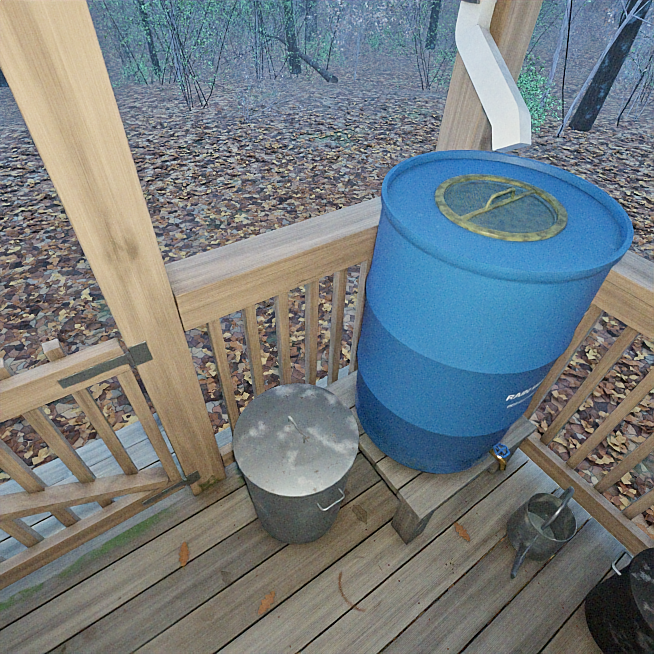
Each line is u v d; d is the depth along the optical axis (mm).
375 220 1290
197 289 1026
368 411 1397
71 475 2068
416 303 964
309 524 1383
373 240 1312
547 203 1023
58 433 1119
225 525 1565
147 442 2009
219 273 1071
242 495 1648
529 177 1122
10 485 2034
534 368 1008
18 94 624
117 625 1336
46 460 2331
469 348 960
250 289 1136
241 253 1137
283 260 1133
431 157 1166
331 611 1386
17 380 925
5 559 1331
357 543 1540
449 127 1346
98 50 646
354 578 1458
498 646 1338
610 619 1271
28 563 1303
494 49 1059
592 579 1487
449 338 962
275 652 1304
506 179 1090
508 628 1373
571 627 1382
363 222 1278
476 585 1458
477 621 1383
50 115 660
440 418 1161
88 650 1288
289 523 1355
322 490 1171
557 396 2791
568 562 1523
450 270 858
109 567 1451
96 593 1395
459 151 1184
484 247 872
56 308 3189
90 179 748
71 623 1335
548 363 1026
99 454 2166
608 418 1388
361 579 1457
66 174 722
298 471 1196
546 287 826
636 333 1209
